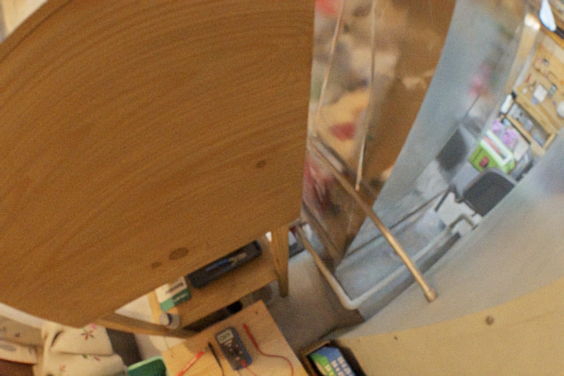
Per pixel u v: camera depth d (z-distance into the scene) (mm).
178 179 239
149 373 864
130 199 218
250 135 245
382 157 304
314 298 1202
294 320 1147
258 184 326
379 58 206
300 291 1223
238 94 193
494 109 321
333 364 506
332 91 322
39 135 96
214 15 115
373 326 465
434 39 130
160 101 156
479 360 139
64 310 273
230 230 385
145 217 253
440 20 108
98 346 650
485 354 130
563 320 51
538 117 1668
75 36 62
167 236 306
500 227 296
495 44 128
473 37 118
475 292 175
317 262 719
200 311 772
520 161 1578
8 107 53
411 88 196
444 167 447
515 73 223
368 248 705
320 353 623
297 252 1292
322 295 998
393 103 232
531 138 2029
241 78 179
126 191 207
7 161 79
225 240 402
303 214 748
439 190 662
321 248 734
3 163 76
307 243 750
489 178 675
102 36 79
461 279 263
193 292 806
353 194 388
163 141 190
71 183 152
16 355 625
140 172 201
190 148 216
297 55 182
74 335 587
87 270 250
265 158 289
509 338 102
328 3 202
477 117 300
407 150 271
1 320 407
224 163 259
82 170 153
